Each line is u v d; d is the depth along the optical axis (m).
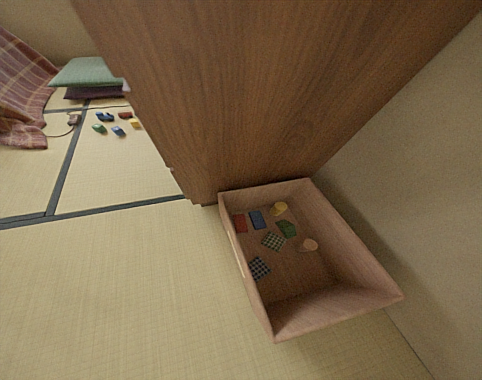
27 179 0.653
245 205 0.552
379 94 0.271
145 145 0.801
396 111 0.290
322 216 0.442
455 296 0.287
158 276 0.464
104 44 0.156
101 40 0.153
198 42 0.156
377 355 0.382
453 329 0.303
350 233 0.367
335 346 0.388
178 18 0.138
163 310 0.419
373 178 0.362
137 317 0.409
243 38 0.161
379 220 0.377
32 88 1.021
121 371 0.353
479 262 0.248
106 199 0.610
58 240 0.515
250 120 0.260
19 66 0.995
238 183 0.466
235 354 0.375
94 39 0.152
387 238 0.371
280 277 0.468
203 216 0.581
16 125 0.787
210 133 0.266
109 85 0.992
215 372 0.357
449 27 0.196
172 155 0.295
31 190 0.623
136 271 0.470
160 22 0.138
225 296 0.441
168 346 0.379
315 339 0.395
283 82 0.213
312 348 0.385
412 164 0.290
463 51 0.209
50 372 0.349
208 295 0.441
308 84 0.224
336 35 0.177
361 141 0.364
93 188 0.638
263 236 0.538
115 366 0.358
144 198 0.618
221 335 0.394
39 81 1.076
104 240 0.519
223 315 0.416
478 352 0.279
